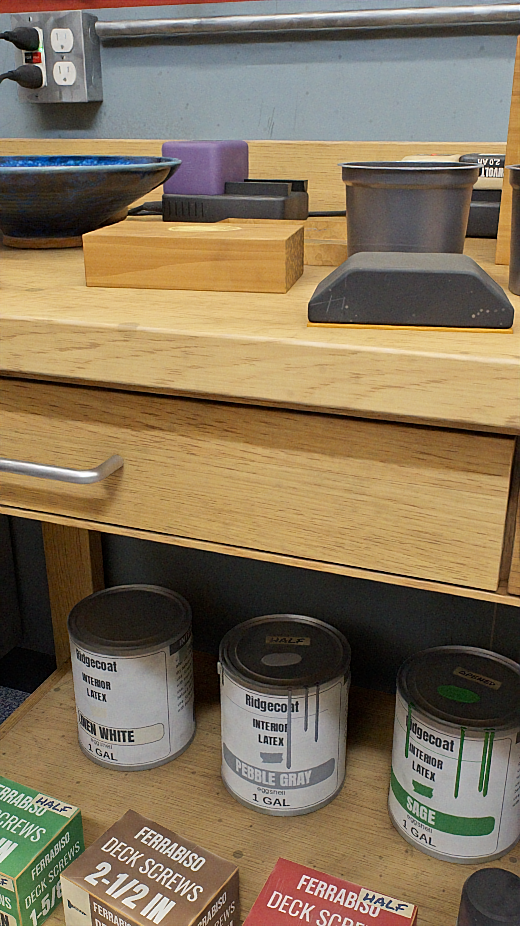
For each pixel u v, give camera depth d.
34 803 0.975
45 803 0.975
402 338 0.487
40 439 0.625
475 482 0.519
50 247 0.823
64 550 1.401
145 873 0.885
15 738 1.220
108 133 1.184
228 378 0.506
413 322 0.504
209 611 1.417
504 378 0.448
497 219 0.880
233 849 1.034
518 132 0.690
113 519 0.628
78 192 0.749
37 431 0.624
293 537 0.578
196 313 0.550
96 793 1.120
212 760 1.178
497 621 1.237
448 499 0.529
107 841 0.924
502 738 0.948
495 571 0.535
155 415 0.583
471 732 0.942
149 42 1.119
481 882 0.747
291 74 1.070
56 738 1.220
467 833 0.996
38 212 0.775
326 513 0.563
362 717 1.262
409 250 0.603
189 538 0.613
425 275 0.493
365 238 0.614
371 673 1.346
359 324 0.511
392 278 0.496
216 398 0.561
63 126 1.204
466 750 0.953
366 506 0.551
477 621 1.248
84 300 0.590
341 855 1.026
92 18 1.118
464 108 1.014
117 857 0.904
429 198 0.588
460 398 0.461
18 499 0.653
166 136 1.156
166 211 0.995
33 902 0.915
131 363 0.526
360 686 1.363
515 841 1.038
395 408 0.476
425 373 0.463
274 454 0.561
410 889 0.980
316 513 0.565
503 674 1.039
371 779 1.144
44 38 1.119
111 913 0.852
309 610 1.346
